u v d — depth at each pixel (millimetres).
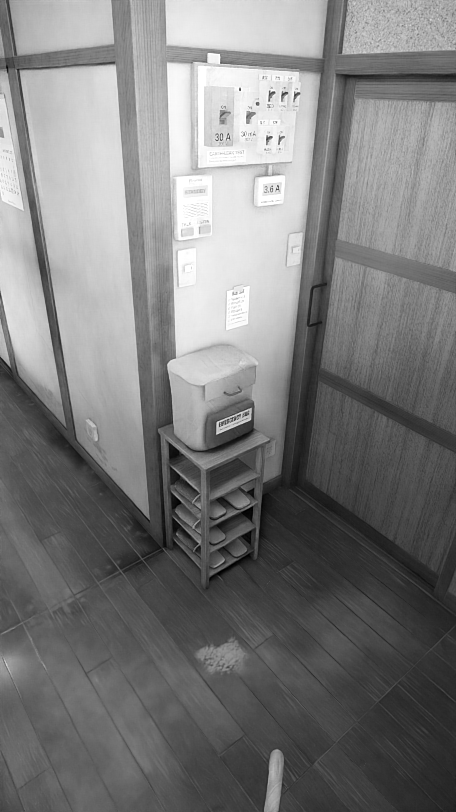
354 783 1444
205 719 1587
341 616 1917
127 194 1503
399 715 1609
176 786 1429
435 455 1840
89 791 1413
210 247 1684
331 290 1985
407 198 1618
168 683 1683
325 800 1407
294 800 1406
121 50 1303
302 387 2230
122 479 2358
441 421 1776
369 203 1732
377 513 2167
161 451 1920
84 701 1625
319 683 1694
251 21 1434
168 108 1384
